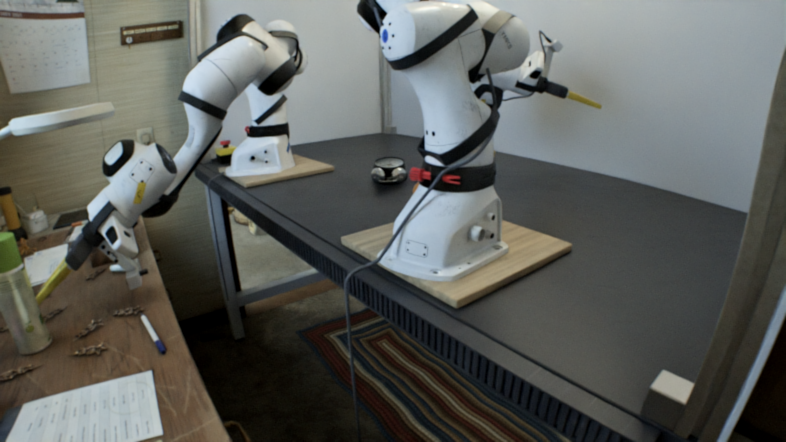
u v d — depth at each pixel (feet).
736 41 2.690
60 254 3.011
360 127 6.568
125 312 2.225
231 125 5.321
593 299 1.834
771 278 0.768
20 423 1.342
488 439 4.228
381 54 6.365
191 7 4.400
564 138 4.398
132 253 2.182
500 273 2.019
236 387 5.065
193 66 4.663
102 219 2.045
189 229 5.785
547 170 4.244
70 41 4.050
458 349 1.656
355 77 6.264
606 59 3.744
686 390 1.051
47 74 3.995
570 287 1.953
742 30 2.635
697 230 2.592
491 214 2.135
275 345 5.969
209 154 4.998
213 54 2.539
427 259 2.028
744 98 2.759
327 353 5.776
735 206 3.031
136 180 2.136
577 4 3.797
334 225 2.821
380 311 2.054
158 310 2.280
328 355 5.732
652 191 3.530
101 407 1.477
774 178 0.727
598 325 1.635
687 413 0.990
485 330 1.658
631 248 2.351
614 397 1.229
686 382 1.083
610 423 1.135
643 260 2.189
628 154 3.833
